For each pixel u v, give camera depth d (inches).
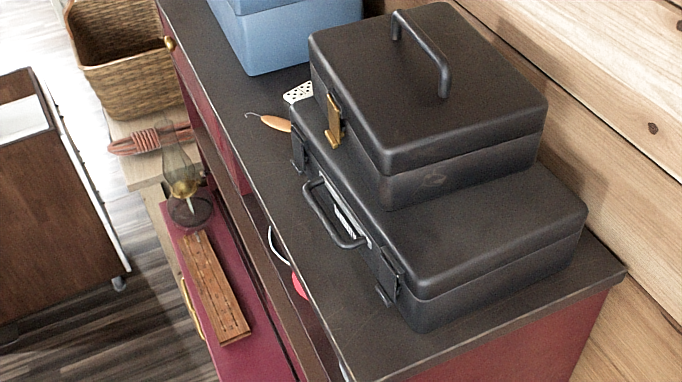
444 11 26.79
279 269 36.55
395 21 24.81
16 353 88.20
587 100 24.20
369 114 22.20
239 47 35.05
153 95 71.23
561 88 25.58
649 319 25.23
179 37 39.36
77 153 83.59
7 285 82.48
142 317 91.21
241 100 34.39
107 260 88.42
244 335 52.98
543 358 28.82
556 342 28.15
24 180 74.01
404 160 21.39
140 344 88.06
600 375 30.07
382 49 25.03
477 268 21.75
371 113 22.23
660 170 22.03
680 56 19.50
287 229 27.60
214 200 64.76
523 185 23.82
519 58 27.37
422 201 23.34
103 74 66.50
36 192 75.83
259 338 52.98
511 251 22.06
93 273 88.66
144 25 80.25
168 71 69.63
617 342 27.78
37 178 74.70
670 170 21.50
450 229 22.50
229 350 52.34
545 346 27.91
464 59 24.22
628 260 25.15
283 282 35.88
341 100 23.76
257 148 31.51
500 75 23.36
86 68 65.49
